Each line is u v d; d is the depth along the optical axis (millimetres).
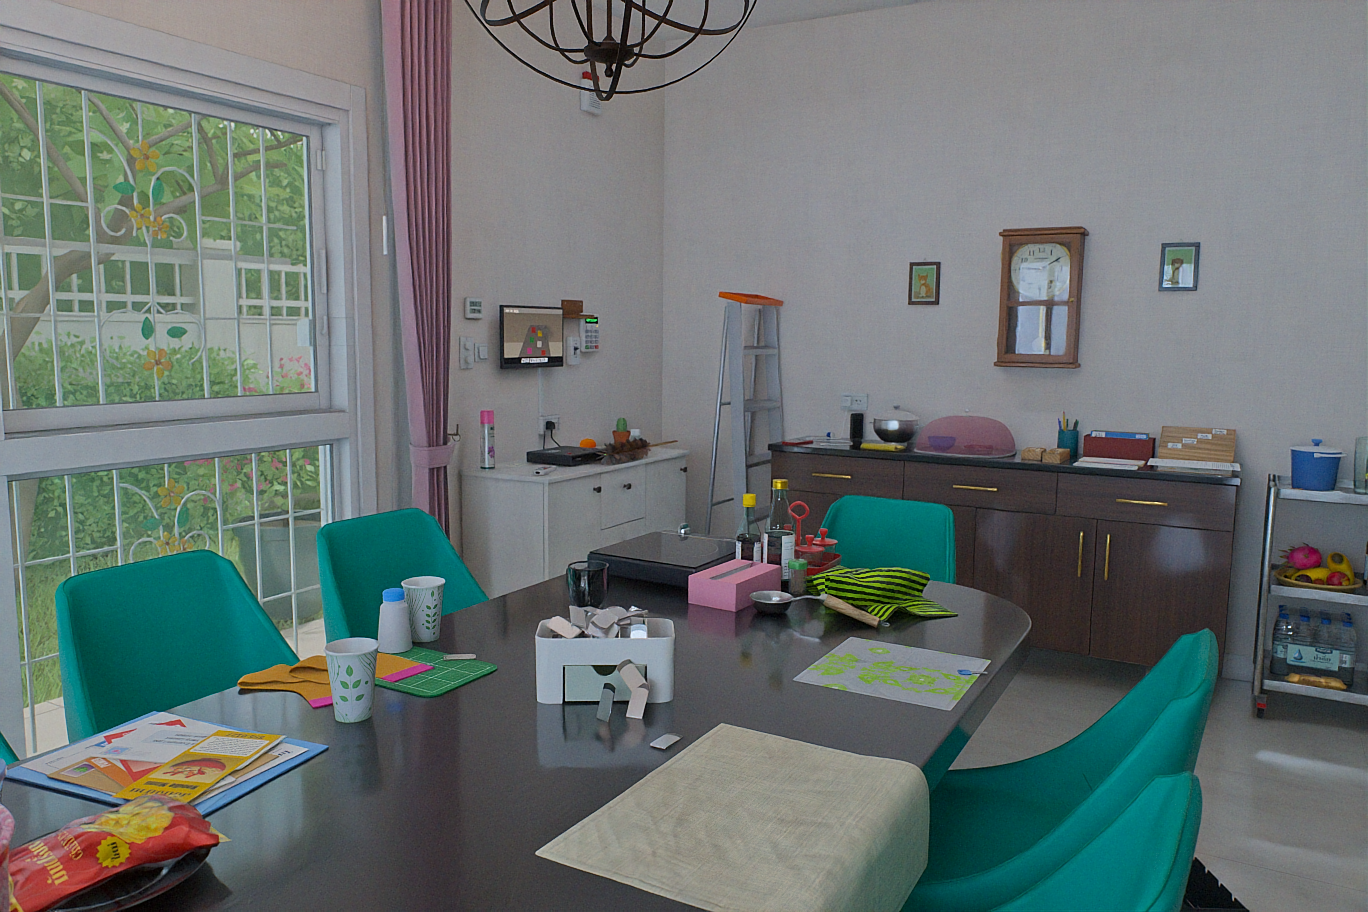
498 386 3991
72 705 1798
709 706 1573
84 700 1791
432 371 3369
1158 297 3940
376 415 3445
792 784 1303
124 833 1053
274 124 3111
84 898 1016
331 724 1485
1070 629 3808
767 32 4628
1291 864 2559
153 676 2007
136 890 1032
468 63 3716
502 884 1063
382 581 2540
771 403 4641
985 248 4245
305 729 1465
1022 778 1899
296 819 1198
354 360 3349
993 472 3891
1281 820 2792
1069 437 4049
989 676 1725
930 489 4020
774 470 4351
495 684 1659
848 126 4484
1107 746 1802
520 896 1041
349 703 1485
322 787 1282
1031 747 3265
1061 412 4162
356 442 3381
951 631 1983
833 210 4558
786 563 2293
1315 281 3680
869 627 2003
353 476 3380
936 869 1666
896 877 1231
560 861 1108
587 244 4447
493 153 3869
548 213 4191
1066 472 3748
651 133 4841
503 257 3963
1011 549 3887
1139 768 1395
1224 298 3829
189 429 2837
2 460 2417
